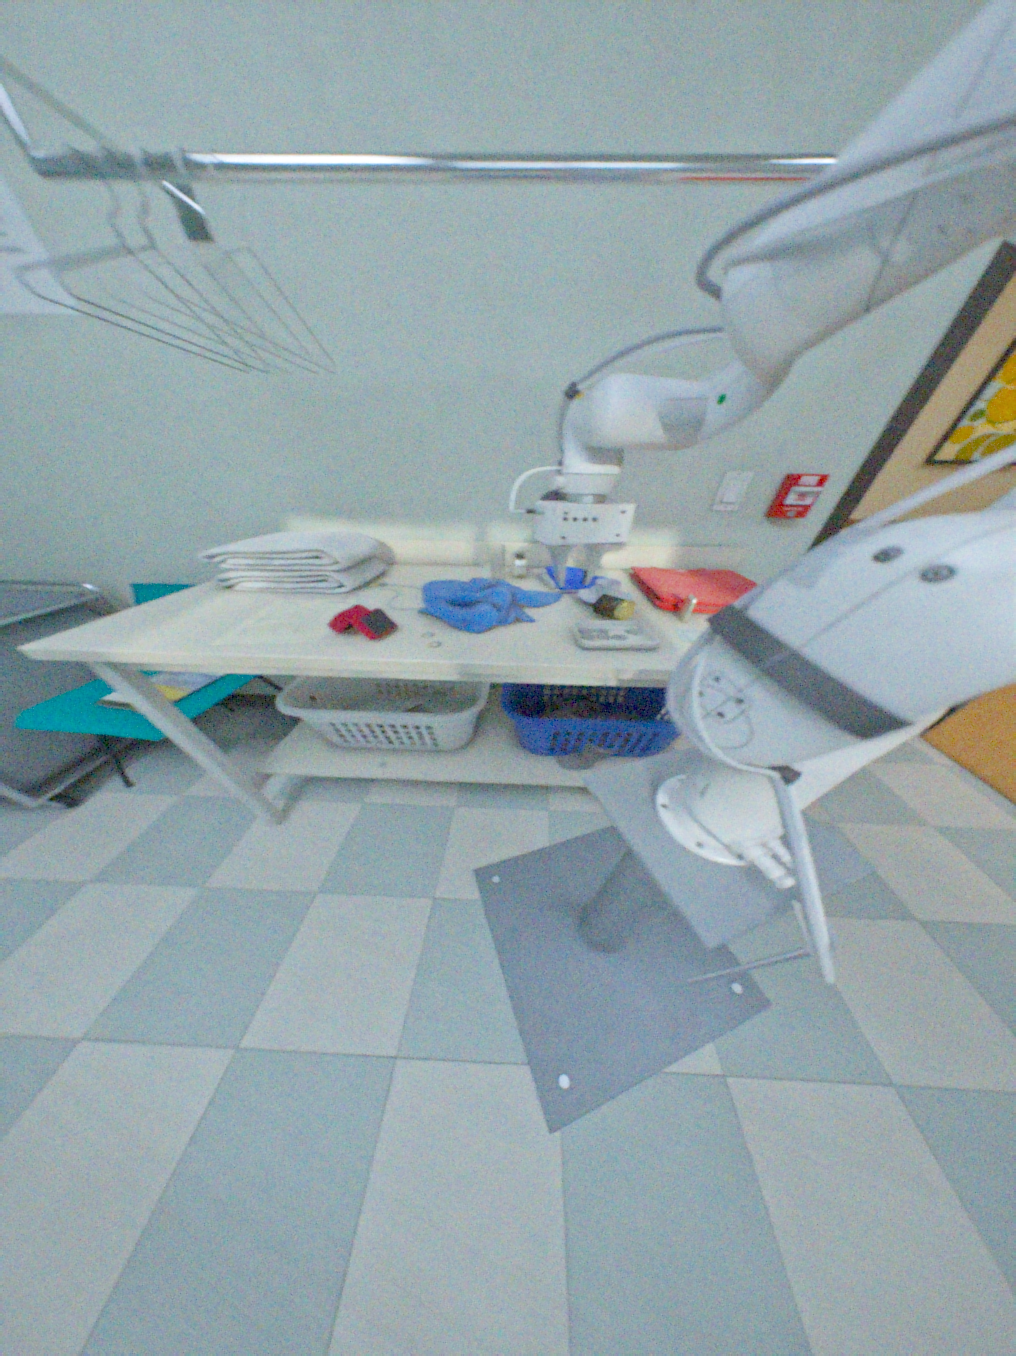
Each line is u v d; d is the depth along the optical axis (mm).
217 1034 695
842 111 544
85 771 1140
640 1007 733
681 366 757
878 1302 482
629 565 1052
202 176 441
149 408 846
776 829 356
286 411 840
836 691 150
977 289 658
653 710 1254
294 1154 576
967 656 119
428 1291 483
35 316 741
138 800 1171
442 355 760
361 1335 457
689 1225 528
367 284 691
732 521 978
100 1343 450
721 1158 580
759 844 346
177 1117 607
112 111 568
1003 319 1563
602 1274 495
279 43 523
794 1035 709
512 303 701
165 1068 655
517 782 1015
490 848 1045
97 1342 451
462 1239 515
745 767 223
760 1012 730
